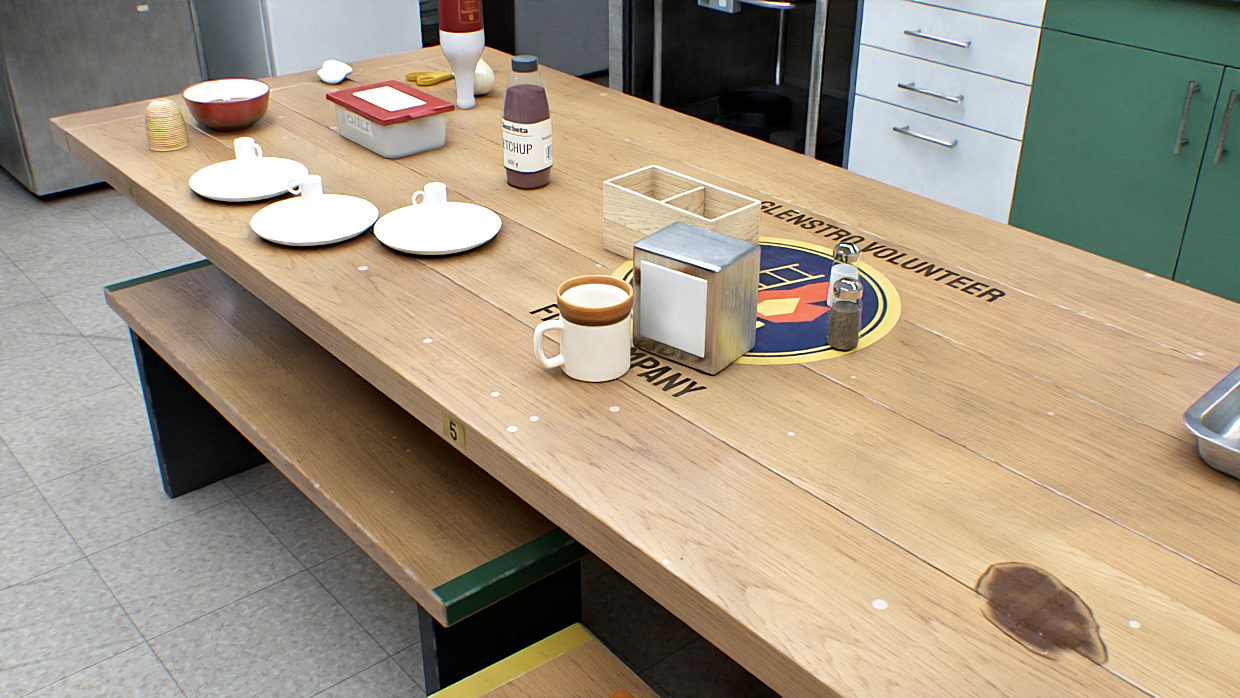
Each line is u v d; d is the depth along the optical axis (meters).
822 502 1.144
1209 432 1.173
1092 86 2.890
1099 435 1.251
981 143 3.180
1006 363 1.388
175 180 1.910
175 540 2.320
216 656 2.038
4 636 2.080
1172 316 1.495
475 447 1.273
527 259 1.643
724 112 3.994
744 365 1.381
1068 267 1.625
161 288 2.276
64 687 1.973
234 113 2.082
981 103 3.143
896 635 0.981
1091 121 2.920
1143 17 2.742
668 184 1.674
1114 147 2.894
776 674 0.980
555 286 1.567
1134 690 0.927
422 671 2.008
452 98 2.312
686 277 1.322
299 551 2.291
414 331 1.453
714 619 1.025
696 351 1.354
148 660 2.029
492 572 1.534
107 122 2.173
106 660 2.029
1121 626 0.991
